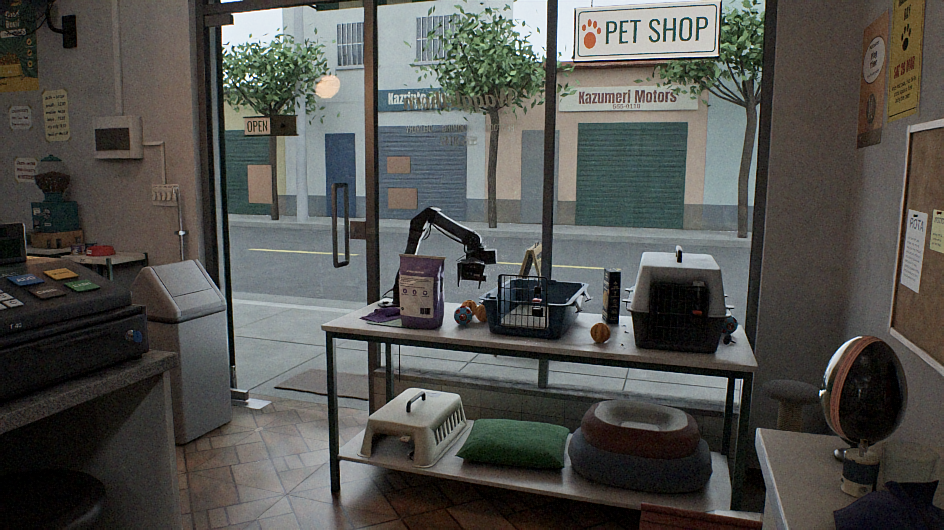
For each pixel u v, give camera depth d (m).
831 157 2.376
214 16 3.248
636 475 2.219
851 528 0.649
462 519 2.359
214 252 3.465
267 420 3.282
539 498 2.517
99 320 1.144
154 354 1.272
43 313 1.060
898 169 1.846
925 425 1.533
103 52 3.448
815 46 2.340
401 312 2.421
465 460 2.499
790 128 2.409
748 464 2.633
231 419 3.237
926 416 1.531
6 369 0.967
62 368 1.063
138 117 3.392
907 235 1.706
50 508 1.135
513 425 2.607
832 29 2.313
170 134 3.370
